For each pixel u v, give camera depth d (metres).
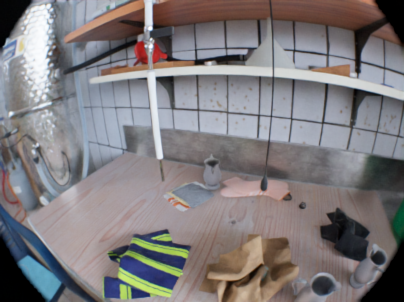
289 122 0.684
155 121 0.483
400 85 0.422
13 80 0.523
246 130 0.765
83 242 0.455
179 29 0.709
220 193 0.698
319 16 0.408
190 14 0.526
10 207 1.463
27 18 0.446
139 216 0.588
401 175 0.505
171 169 0.869
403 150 0.488
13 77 0.518
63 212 0.564
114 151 1.141
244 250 0.361
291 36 0.563
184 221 0.571
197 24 0.674
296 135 0.690
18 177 1.373
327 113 0.610
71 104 0.802
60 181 0.783
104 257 0.419
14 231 0.637
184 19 0.590
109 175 0.822
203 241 0.495
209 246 0.477
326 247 0.411
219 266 0.374
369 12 0.243
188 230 0.535
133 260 0.370
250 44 0.633
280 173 0.754
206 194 0.677
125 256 0.373
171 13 0.496
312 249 0.418
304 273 0.354
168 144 0.924
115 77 0.610
